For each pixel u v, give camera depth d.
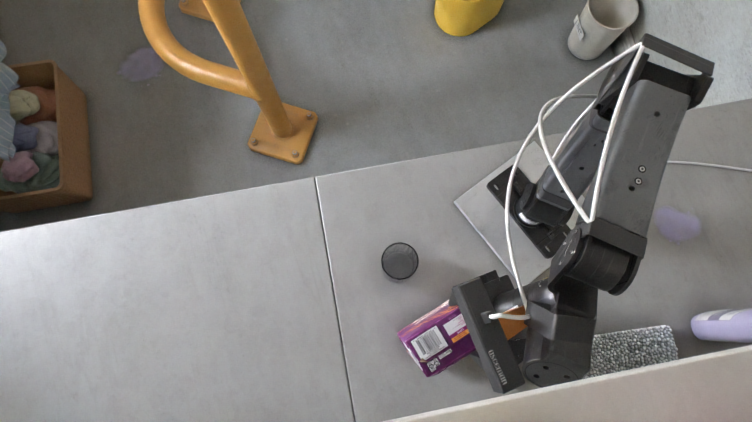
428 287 0.913
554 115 1.987
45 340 0.876
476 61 2.034
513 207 0.928
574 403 0.376
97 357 0.871
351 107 1.974
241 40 1.262
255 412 0.856
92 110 1.944
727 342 0.903
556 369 0.486
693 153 0.986
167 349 0.877
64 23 2.028
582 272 0.481
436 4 1.977
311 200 0.946
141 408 0.853
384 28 2.059
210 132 1.935
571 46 2.024
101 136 1.920
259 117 1.918
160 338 0.881
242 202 0.941
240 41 1.264
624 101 0.537
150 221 0.929
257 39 2.033
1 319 0.882
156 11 1.610
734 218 0.957
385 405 0.863
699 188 0.970
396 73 2.013
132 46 2.012
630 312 0.911
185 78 1.985
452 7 1.878
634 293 0.919
